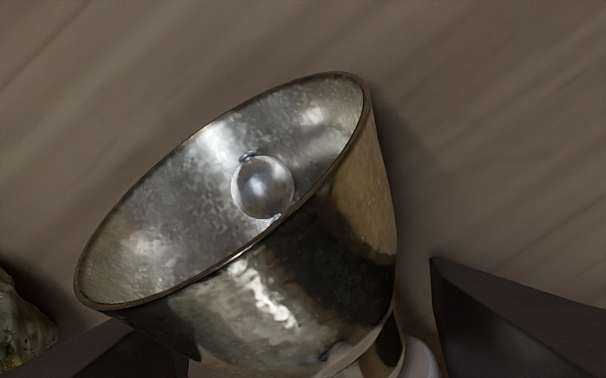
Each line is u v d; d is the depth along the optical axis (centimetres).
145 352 11.2
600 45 12.5
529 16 12.4
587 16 12.4
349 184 9.6
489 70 12.8
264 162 12.5
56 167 14.0
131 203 12.8
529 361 8.6
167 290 9.2
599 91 12.8
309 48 12.8
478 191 13.7
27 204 14.3
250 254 9.0
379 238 10.4
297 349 10.3
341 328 10.4
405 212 13.9
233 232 13.4
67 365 9.6
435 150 13.4
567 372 7.6
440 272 12.1
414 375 12.4
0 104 13.5
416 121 13.2
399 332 12.1
